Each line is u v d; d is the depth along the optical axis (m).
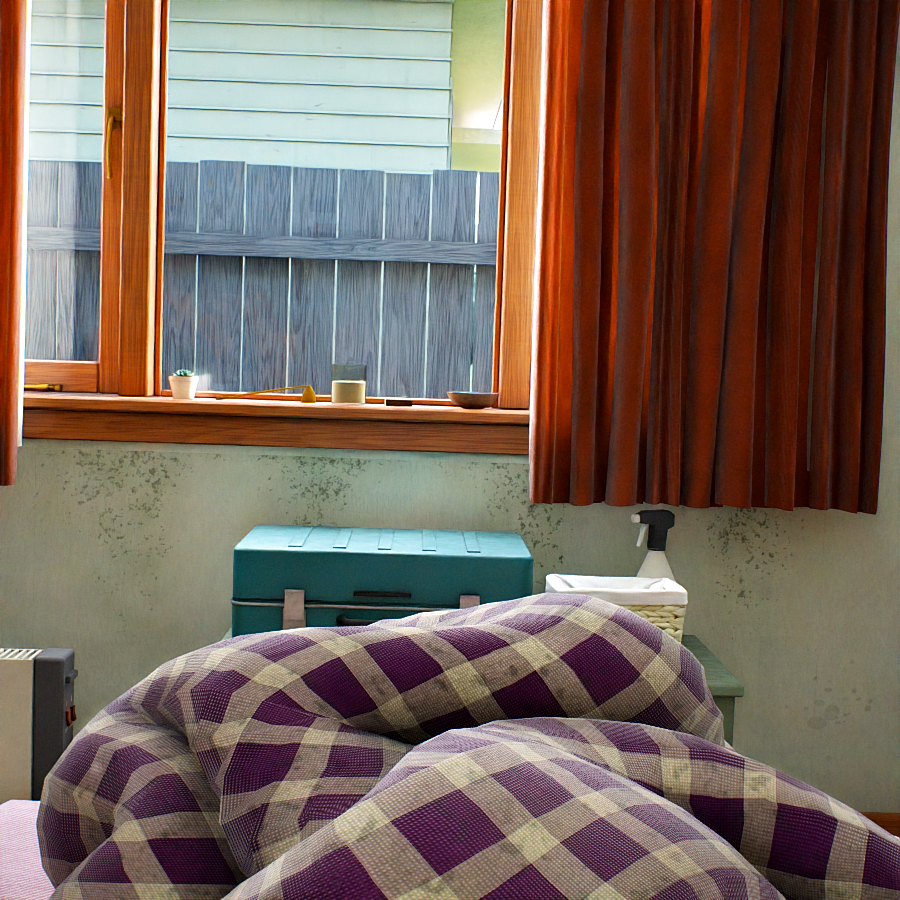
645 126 2.638
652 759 0.814
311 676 0.845
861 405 2.746
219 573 2.848
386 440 2.819
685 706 0.911
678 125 2.684
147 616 2.852
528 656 0.869
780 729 2.890
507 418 2.796
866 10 2.671
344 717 0.845
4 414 2.685
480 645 0.871
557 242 2.693
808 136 2.723
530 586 2.443
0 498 2.830
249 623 2.431
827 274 2.689
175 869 0.803
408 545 2.532
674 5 2.656
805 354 2.754
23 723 2.547
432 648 0.867
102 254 2.887
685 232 2.727
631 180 2.661
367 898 0.565
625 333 2.687
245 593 2.427
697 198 2.721
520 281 2.847
